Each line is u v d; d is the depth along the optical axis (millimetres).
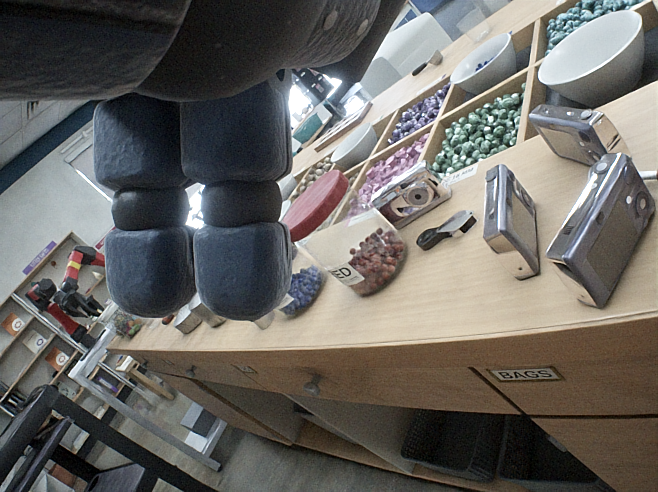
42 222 4660
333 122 7640
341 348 432
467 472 871
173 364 1331
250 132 64
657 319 211
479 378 437
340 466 1462
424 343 344
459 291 360
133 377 3497
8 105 3601
